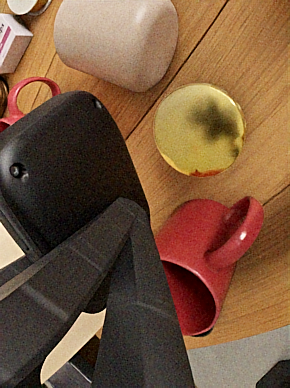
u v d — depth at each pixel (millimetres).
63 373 769
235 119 155
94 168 66
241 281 195
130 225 62
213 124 167
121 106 262
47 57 323
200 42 189
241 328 197
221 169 170
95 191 65
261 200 176
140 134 253
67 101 68
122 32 156
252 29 156
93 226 50
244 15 157
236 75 174
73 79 301
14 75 383
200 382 316
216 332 220
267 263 175
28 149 56
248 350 248
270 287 173
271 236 171
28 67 355
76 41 186
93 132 68
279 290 166
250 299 189
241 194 188
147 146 250
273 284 171
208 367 301
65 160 60
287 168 157
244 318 194
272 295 172
